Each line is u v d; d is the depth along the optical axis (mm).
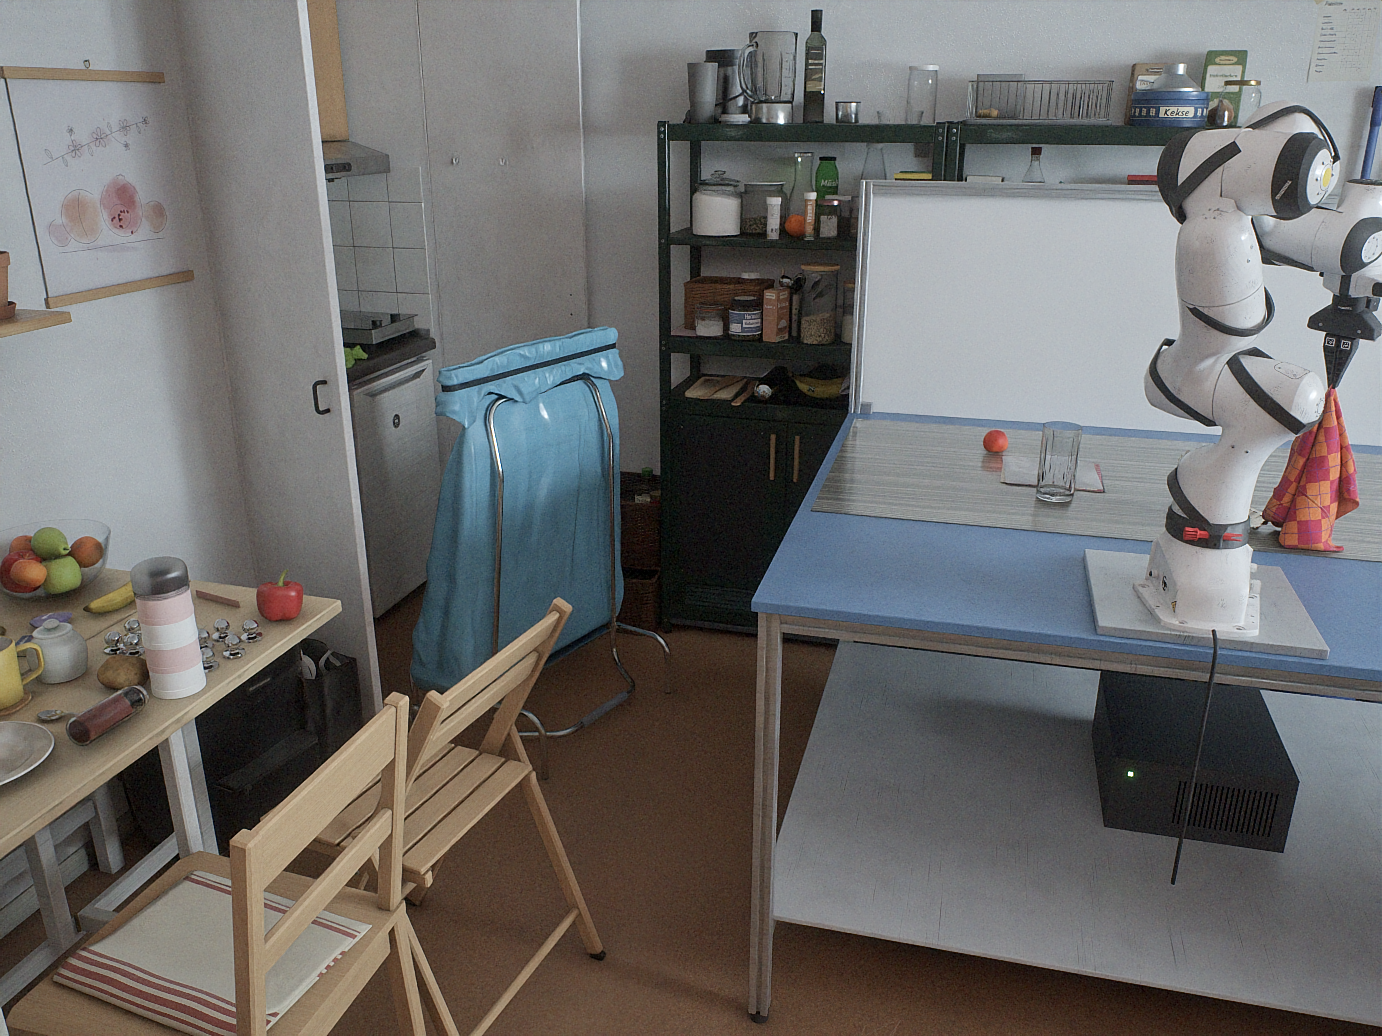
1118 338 2677
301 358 2535
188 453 2708
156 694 1769
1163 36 3003
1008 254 2678
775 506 3391
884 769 2489
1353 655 1600
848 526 2097
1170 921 2019
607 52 3435
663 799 2773
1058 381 2748
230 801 2446
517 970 2219
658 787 2822
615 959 2249
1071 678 2887
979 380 2797
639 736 3052
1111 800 2261
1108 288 2645
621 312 3709
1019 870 2157
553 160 3525
